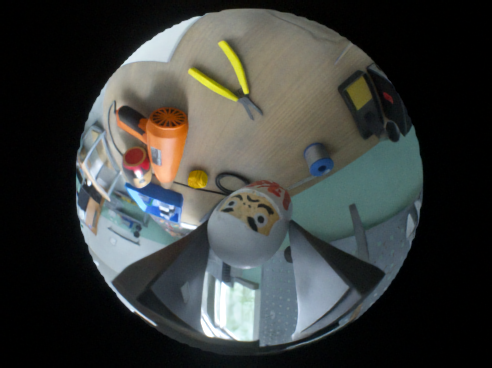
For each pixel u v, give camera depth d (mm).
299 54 89
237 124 204
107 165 1098
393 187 139
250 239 58
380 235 133
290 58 98
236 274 353
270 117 190
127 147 225
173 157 189
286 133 216
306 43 68
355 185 252
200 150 259
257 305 347
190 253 53
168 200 394
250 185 106
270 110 178
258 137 228
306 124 193
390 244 95
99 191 778
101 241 1257
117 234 1871
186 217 784
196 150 259
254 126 207
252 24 51
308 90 138
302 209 401
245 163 295
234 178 351
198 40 68
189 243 54
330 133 200
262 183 110
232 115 189
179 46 68
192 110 175
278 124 200
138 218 2793
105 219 1789
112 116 124
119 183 2012
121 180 1869
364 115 136
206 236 77
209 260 635
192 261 53
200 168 314
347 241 207
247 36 72
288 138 225
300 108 168
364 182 227
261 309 301
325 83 119
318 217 332
